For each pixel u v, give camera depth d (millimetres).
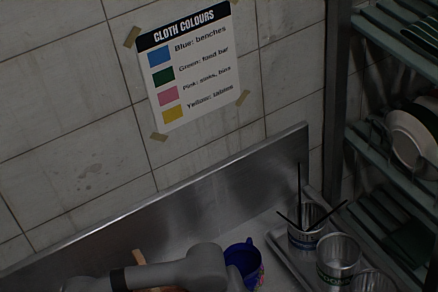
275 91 1360
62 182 1195
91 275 1382
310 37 1311
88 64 1058
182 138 1296
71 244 1284
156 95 1180
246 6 1164
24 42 970
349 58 1425
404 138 1341
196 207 1431
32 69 1007
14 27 945
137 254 1240
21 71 999
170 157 1313
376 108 1615
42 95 1048
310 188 1606
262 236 1539
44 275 1299
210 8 1118
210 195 1431
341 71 1357
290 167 1532
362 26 1265
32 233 1238
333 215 1534
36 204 1195
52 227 1257
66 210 1248
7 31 943
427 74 1135
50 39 990
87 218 1295
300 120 1474
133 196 1328
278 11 1215
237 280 1018
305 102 1441
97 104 1122
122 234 1351
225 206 1489
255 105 1354
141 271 966
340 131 1501
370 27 1259
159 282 968
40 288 1318
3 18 927
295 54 1319
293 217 1478
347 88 1493
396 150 1402
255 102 1348
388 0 1323
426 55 1184
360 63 1459
